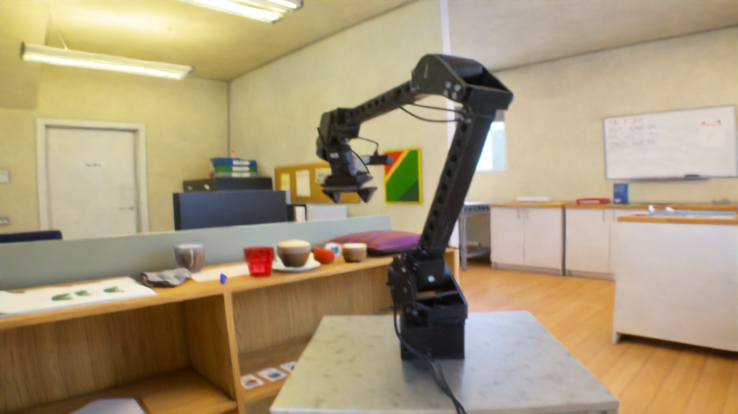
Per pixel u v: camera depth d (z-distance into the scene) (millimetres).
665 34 3589
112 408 932
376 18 3297
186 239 1263
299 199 4130
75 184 4067
